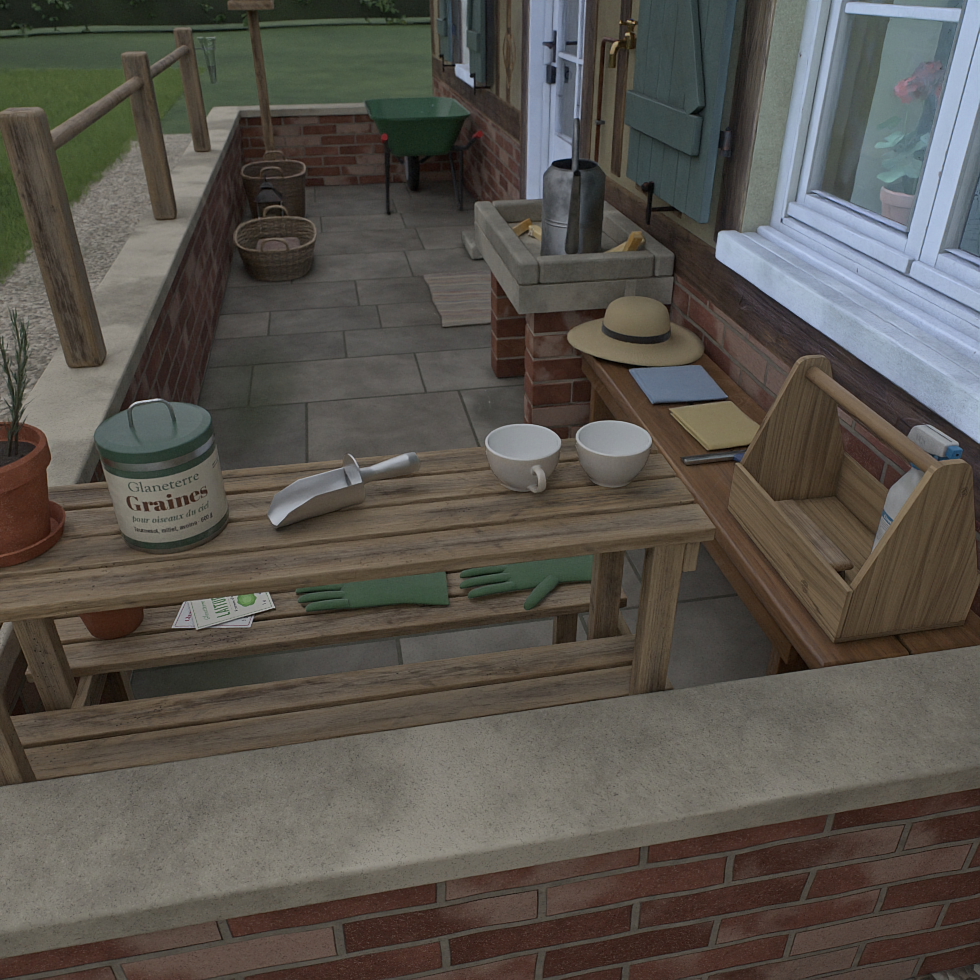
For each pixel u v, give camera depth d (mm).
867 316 1556
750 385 2071
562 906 1021
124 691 1453
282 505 1014
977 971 1302
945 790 1020
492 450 1029
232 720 1147
